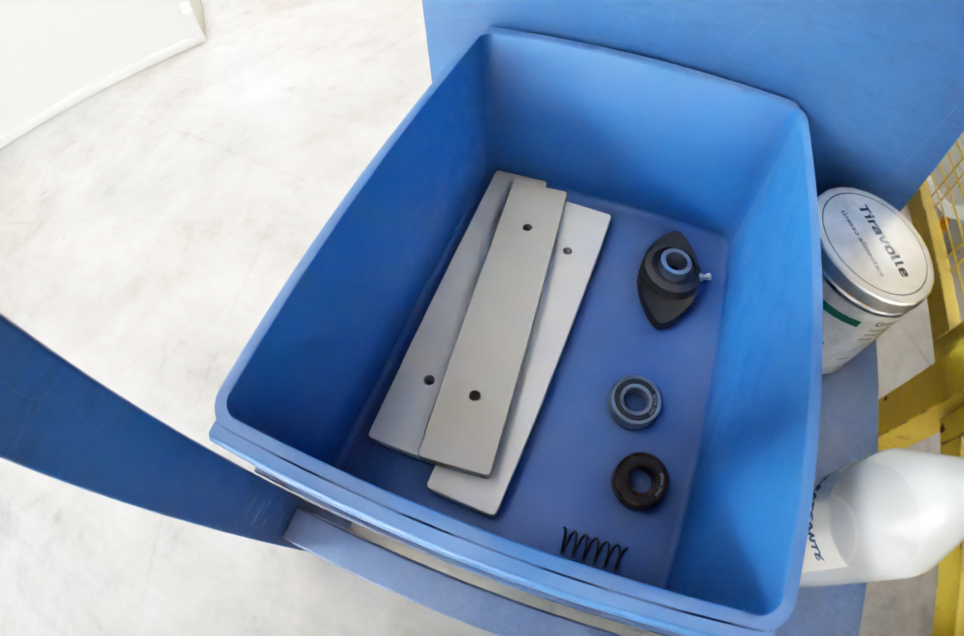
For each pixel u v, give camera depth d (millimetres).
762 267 335
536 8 356
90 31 958
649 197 460
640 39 346
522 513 342
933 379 388
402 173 326
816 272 242
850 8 252
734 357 345
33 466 140
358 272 312
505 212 454
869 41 263
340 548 354
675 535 327
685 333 411
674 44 338
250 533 311
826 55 288
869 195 334
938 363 386
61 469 154
